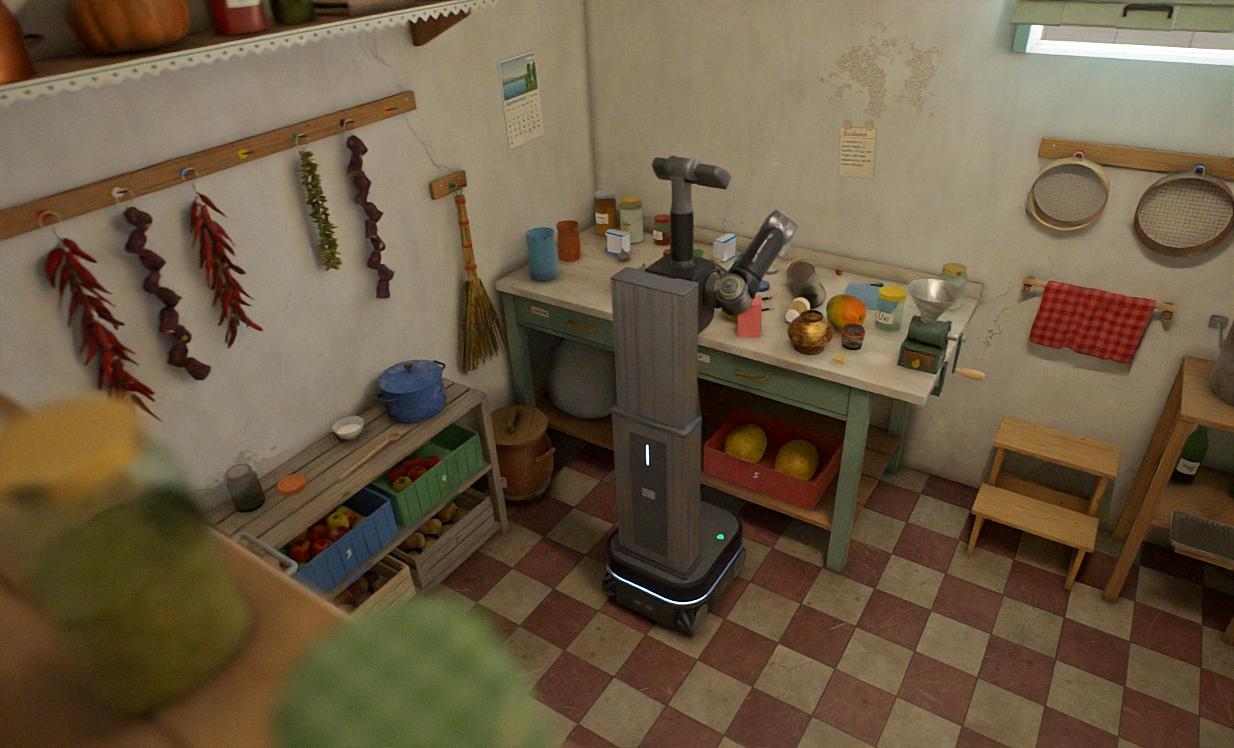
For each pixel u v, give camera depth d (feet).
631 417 7.546
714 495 10.577
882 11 8.307
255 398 7.682
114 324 6.083
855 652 8.292
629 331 7.096
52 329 5.959
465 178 9.223
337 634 0.999
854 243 9.770
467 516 9.464
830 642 8.419
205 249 6.605
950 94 8.322
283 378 7.901
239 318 7.094
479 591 9.298
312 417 8.347
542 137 10.330
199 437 7.273
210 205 6.569
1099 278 8.346
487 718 0.886
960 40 8.019
